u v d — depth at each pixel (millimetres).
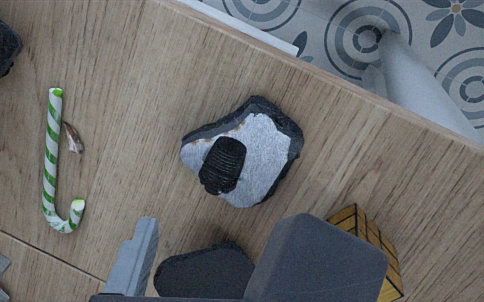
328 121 351
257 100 345
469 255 370
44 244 475
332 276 96
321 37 1056
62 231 446
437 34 997
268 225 402
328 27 1043
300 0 1033
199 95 366
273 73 345
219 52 348
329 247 98
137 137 396
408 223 370
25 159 434
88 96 390
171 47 355
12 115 417
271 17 1063
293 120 356
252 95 354
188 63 358
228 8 1077
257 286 103
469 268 374
